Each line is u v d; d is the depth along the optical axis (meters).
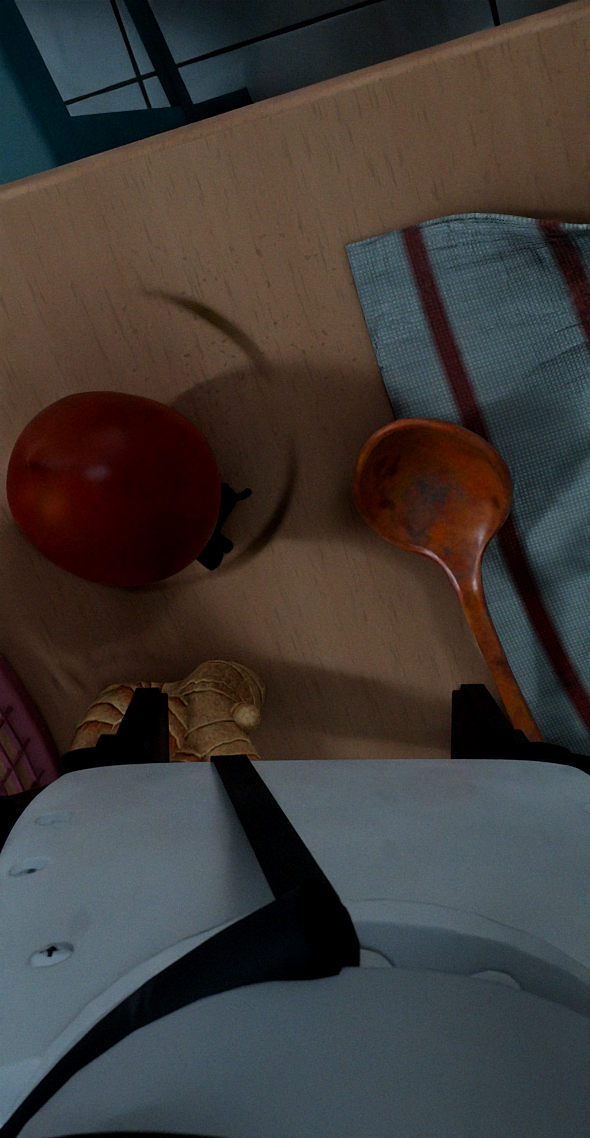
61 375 0.383
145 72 1.025
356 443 0.386
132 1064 0.097
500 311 0.359
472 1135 0.080
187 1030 0.098
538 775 0.200
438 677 0.427
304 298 0.364
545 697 0.426
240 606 0.419
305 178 0.347
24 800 0.227
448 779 0.194
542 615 0.410
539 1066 0.090
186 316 0.370
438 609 0.413
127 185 0.352
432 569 0.406
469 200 0.346
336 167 0.345
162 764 0.210
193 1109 0.086
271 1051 0.091
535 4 0.975
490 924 0.115
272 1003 0.097
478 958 0.112
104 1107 0.093
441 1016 0.094
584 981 0.113
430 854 0.159
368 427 0.383
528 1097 0.086
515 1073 0.088
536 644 0.415
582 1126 0.084
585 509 0.388
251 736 0.447
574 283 0.354
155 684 0.428
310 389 0.378
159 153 0.347
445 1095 0.084
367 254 0.355
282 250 0.358
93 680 0.440
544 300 0.357
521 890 0.149
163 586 0.418
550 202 0.345
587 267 0.351
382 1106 0.082
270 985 0.100
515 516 0.391
